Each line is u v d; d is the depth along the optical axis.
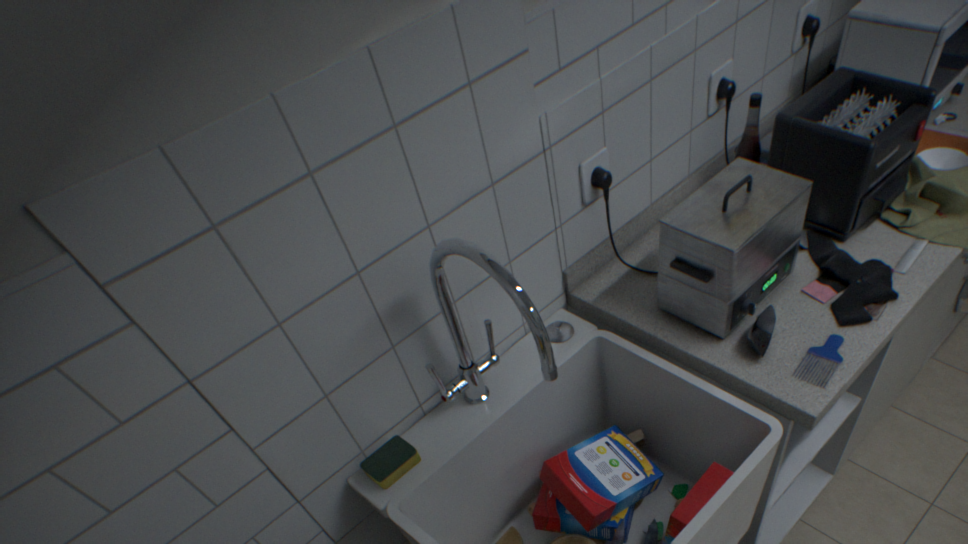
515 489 1.362
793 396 1.126
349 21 0.756
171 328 0.780
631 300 1.307
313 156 0.798
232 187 0.748
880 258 1.314
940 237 1.328
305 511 1.118
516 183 1.074
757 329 1.140
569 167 1.149
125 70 0.634
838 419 1.638
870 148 1.179
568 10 0.974
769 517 1.905
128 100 0.646
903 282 1.268
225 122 0.709
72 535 0.830
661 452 1.436
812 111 1.278
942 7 1.344
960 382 2.285
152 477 0.868
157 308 0.756
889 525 1.989
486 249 1.104
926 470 2.090
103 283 0.704
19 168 0.616
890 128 1.239
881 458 2.131
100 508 0.838
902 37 1.356
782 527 1.882
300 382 0.962
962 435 2.155
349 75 0.780
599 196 1.256
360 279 0.944
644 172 1.324
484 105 0.945
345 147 0.822
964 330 2.425
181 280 0.760
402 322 1.050
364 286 0.956
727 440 1.237
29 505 0.773
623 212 1.343
